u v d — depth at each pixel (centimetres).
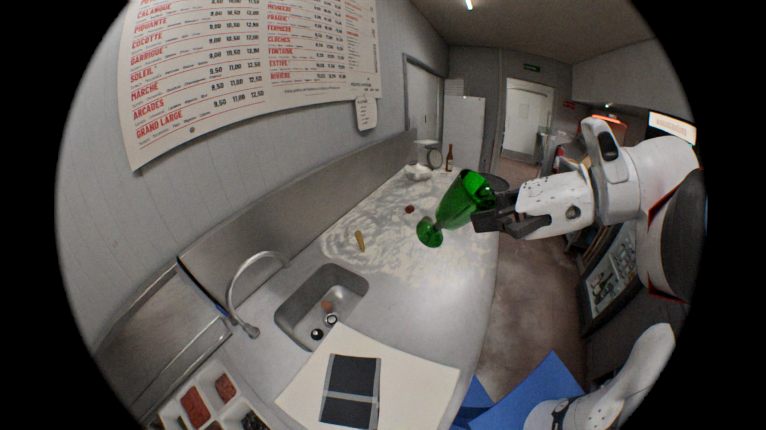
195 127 31.2
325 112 74.6
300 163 71.3
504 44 162.3
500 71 205.2
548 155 229.3
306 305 64.3
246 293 53.4
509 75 201.8
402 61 117.9
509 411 18.3
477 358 34.9
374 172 115.2
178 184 31.3
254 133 50.1
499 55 189.9
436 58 184.6
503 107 237.0
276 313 51.2
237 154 46.9
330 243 80.1
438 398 26.0
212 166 40.3
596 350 41.6
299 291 60.5
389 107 119.8
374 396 27.6
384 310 52.2
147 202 22.6
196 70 24.0
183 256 32.0
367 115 99.0
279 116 56.3
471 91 252.7
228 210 48.2
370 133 108.8
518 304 120.7
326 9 48.6
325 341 40.9
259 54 38.5
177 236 32.6
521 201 18.4
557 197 14.0
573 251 150.9
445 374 31.2
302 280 62.8
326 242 80.8
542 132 366.4
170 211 29.9
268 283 60.7
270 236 61.0
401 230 85.0
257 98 45.5
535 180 20.8
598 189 10.5
